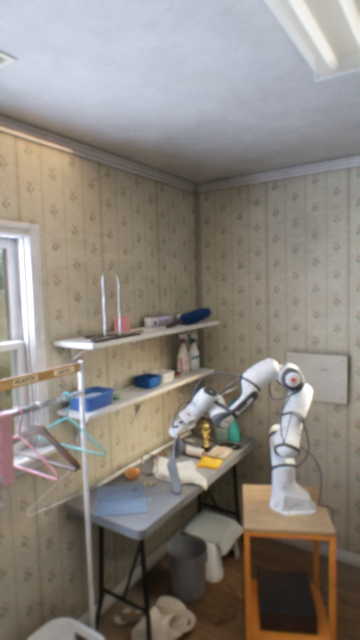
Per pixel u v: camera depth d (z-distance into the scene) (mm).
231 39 1265
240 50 1326
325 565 2715
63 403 2115
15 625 1906
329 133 2099
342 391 2635
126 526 1874
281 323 2849
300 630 2013
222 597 2465
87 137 2058
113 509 2014
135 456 2601
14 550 1894
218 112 1802
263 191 2844
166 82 1522
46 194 2004
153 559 2757
